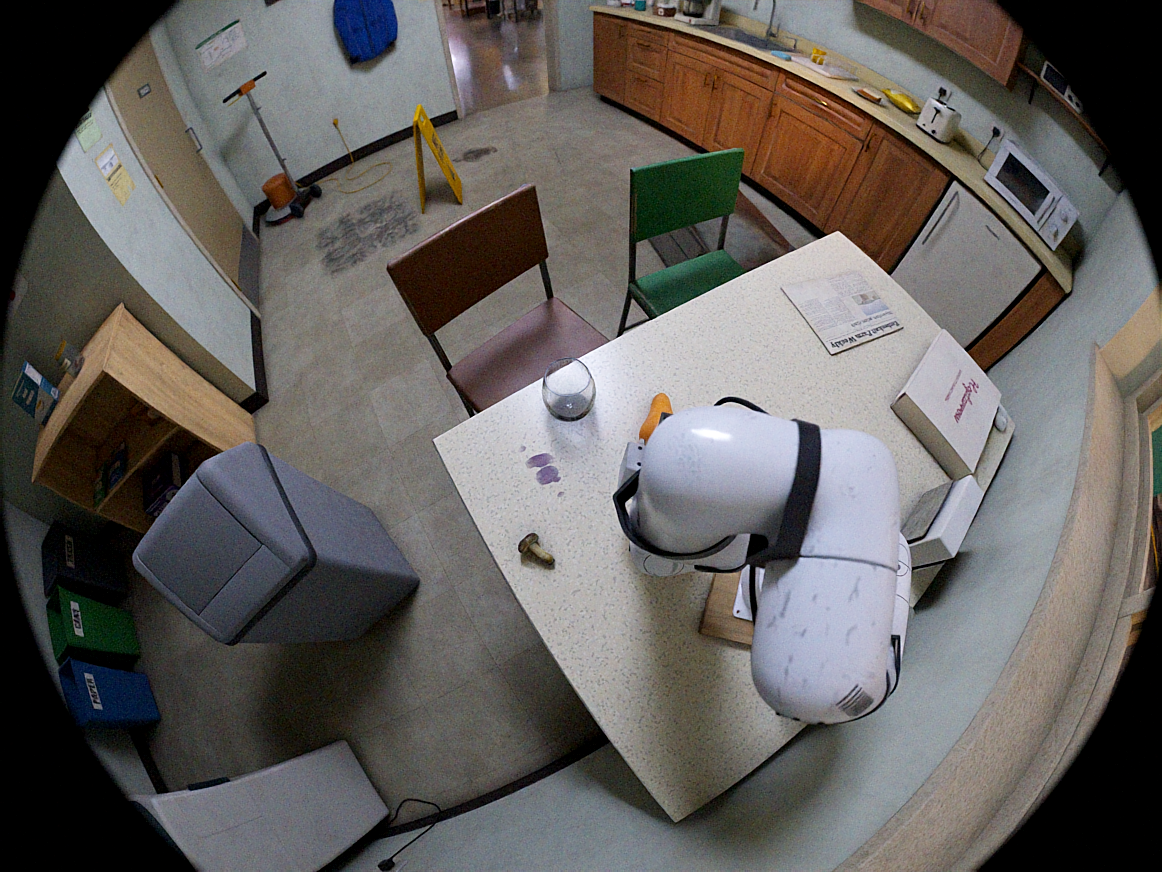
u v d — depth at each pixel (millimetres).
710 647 523
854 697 139
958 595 460
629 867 357
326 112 2054
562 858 446
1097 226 605
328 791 714
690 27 1620
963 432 597
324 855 484
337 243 2042
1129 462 267
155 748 732
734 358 737
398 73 2130
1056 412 521
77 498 697
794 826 284
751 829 324
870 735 353
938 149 1045
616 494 335
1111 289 402
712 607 536
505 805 798
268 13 1080
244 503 583
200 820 254
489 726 1046
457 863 517
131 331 777
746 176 2203
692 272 1191
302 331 1741
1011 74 523
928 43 895
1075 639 195
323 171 2431
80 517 953
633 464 497
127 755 517
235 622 582
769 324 775
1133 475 240
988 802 135
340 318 1764
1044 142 672
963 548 561
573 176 2235
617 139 2477
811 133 1562
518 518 611
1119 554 206
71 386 585
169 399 937
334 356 1662
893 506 176
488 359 1052
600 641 531
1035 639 216
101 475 821
